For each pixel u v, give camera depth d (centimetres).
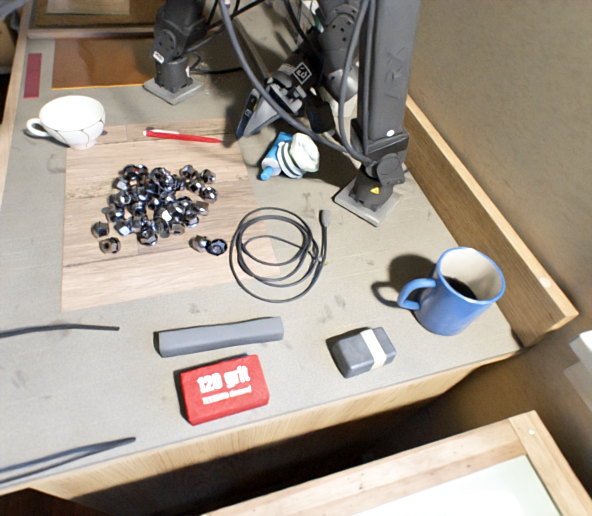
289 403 47.2
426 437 89.7
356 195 65.6
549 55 48.1
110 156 68.2
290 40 100.5
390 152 55.4
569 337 51.5
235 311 53.7
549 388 55.7
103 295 52.6
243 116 66.5
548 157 50.3
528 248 55.4
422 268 61.6
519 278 54.1
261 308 54.4
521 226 55.9
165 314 52.3
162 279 55.0
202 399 43.7
